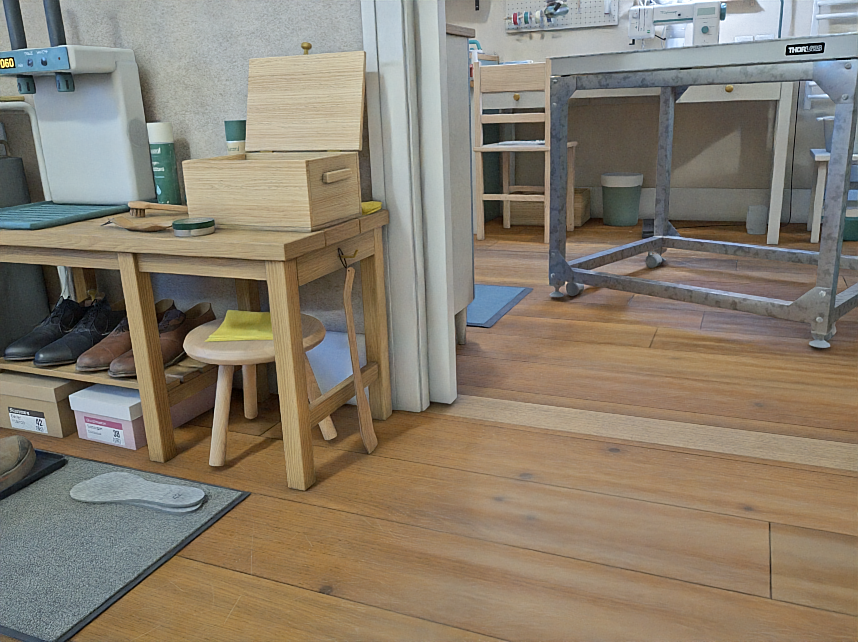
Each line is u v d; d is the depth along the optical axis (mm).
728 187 3897
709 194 3928
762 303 2028
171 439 1489
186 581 1104
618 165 4087
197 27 1633
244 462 1467
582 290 2584
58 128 1718
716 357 1938
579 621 987
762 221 3862
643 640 948
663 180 2906
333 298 1687
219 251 1262
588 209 4120
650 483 1328
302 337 1299
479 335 2195
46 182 1880
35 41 1827
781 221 3827
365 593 1061
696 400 1675
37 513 1294
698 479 1335
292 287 1258
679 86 2804
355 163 1426
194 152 1729
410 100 1486
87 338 1661
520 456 1447
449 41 1806
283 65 1496
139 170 1696
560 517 1232
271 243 1216
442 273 1606
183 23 1645
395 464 1434
